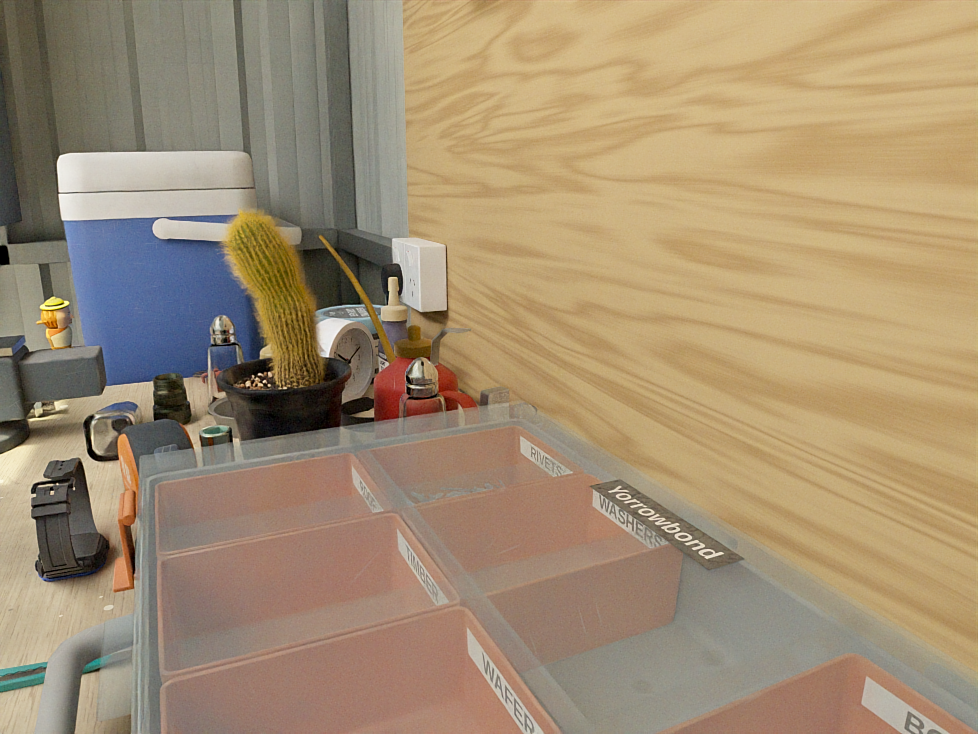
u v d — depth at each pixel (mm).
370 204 1364
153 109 1336
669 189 436
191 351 998
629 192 476
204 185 948
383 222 1296
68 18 1233
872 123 300
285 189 1455
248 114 1405
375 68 1232
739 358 395
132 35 1288
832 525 345
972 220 264
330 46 1382
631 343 494
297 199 1471
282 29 1377
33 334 1336
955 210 270
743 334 390
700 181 409
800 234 345
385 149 1258
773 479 380
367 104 1308
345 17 1379
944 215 275
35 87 1250
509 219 658
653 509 371
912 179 286
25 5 1212
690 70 405
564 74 537
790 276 354
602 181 505
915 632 306
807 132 333
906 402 300
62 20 1229
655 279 460
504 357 703
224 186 958
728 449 411
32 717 322
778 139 351
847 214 318
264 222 559
